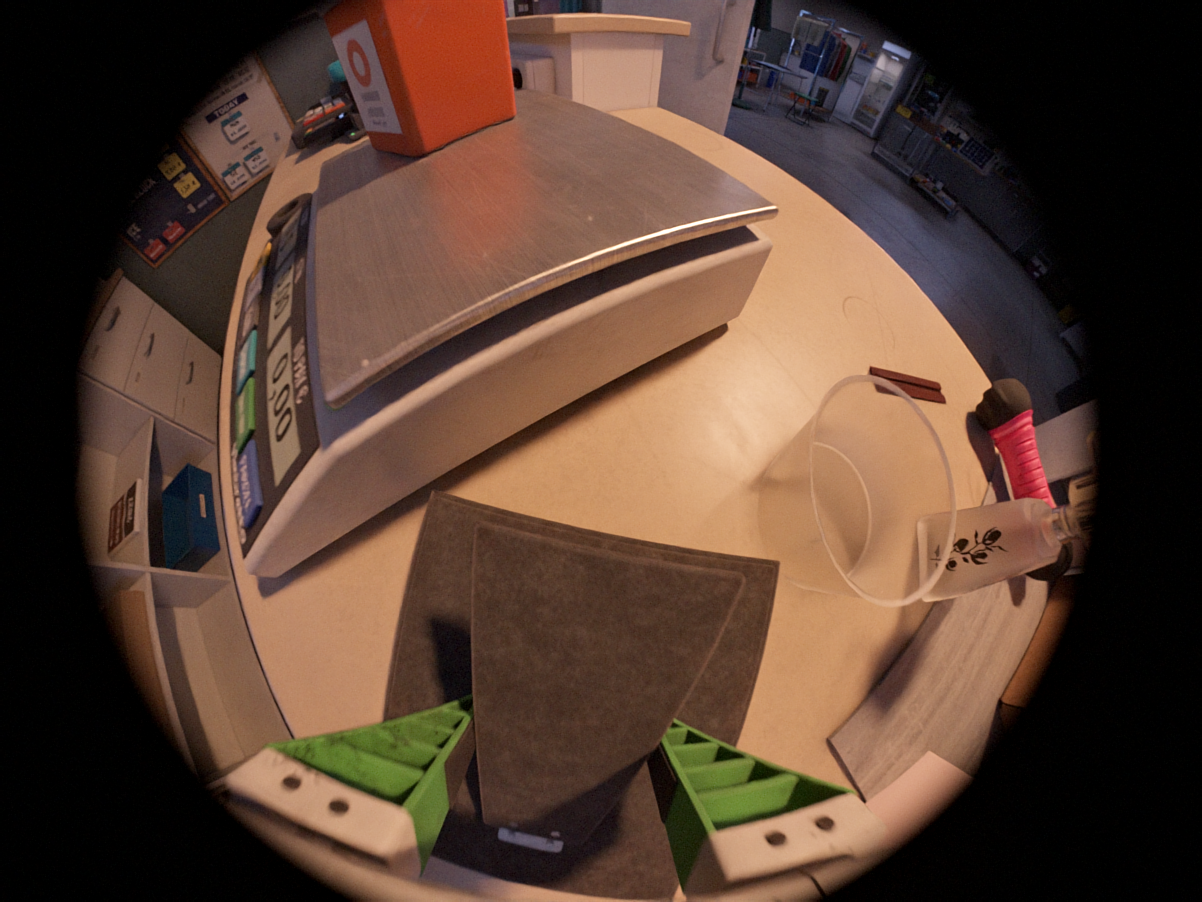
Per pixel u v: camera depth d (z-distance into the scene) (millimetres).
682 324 163
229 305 1154
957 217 2435
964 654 114
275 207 324
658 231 109
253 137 649
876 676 124
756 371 193
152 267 669
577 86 310
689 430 179
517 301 102
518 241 107
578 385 160
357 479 119
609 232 108
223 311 1146
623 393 187
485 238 108
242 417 124
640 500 166
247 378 135
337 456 102
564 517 164
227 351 212
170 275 768
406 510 164
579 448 176
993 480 159
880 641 132
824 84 2772
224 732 551
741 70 3558
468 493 168
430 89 109
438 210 118
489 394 127
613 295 121
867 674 125
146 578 460
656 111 374
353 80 101
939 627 125
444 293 98
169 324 825
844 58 2136
